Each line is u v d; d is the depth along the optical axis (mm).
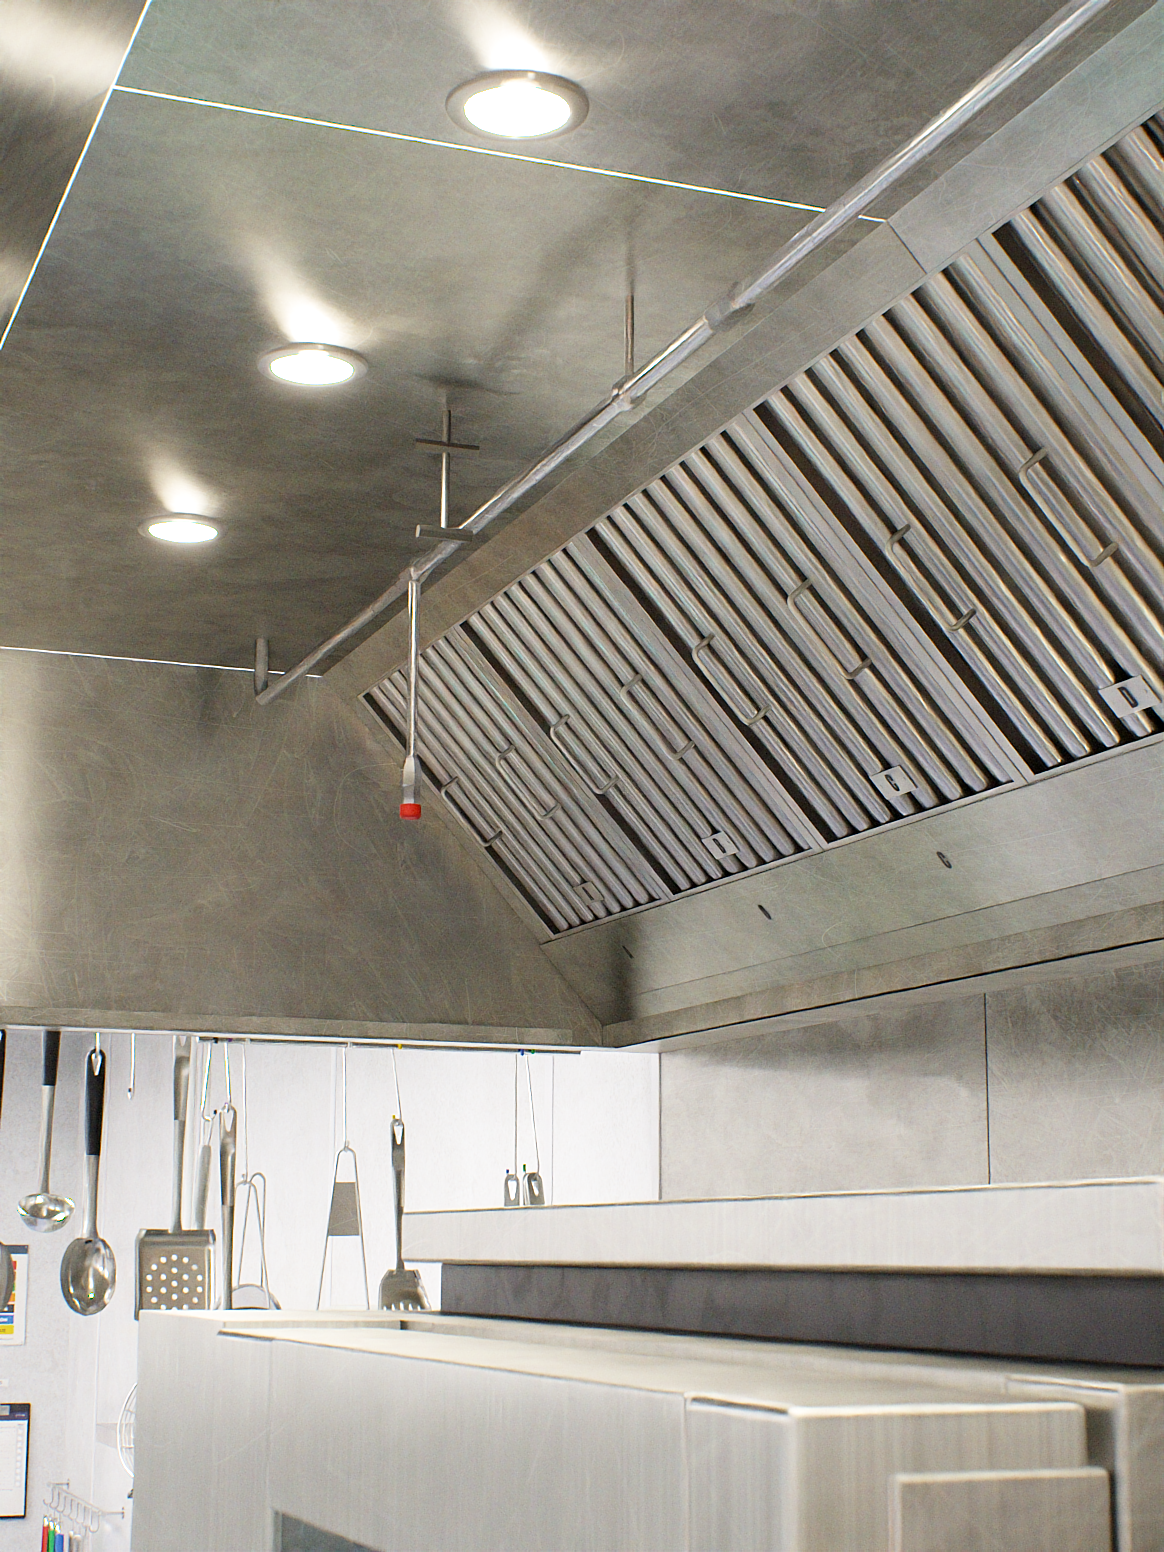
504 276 1904
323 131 1658
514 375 2119
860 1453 634
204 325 2008
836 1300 966
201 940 3112
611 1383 739
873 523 2078
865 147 1678
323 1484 1014
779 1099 2957
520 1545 797
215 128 1655
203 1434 1241
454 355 2073
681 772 2651
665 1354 945
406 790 2393
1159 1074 2226
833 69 1567
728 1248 1016
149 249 1856
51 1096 3076
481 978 3240
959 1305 878
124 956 3073
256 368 2106
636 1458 714
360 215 1793
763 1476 637
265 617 2934
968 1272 837
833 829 2475
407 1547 905
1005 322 1785
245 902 3142
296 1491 1051
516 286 1924
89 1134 3064
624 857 2903
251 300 1955
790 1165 2916
